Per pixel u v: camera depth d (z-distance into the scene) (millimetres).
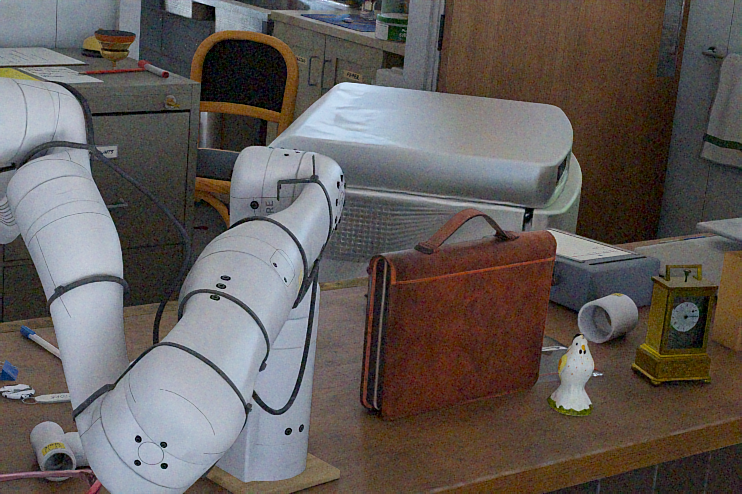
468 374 1767
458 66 4134
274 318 1216
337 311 2081
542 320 1832
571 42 4344
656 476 1795
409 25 4233
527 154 2992
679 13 4557
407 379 1704
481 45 4159
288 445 1499
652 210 4730
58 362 1798
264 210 1426
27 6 3416
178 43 7325
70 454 1477
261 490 1479
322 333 1985
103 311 1143
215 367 1084
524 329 1811
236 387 1091
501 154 2969
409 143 2995
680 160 4781
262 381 1472
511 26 4201
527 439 1693
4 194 1294
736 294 2053
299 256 1307
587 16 4352
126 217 3165
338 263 3009
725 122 4513
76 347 1126
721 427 1804
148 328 1945
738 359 2031
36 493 1453
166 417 1037
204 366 1078
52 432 1514
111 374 1129
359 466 1581
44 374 1757
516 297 1786
